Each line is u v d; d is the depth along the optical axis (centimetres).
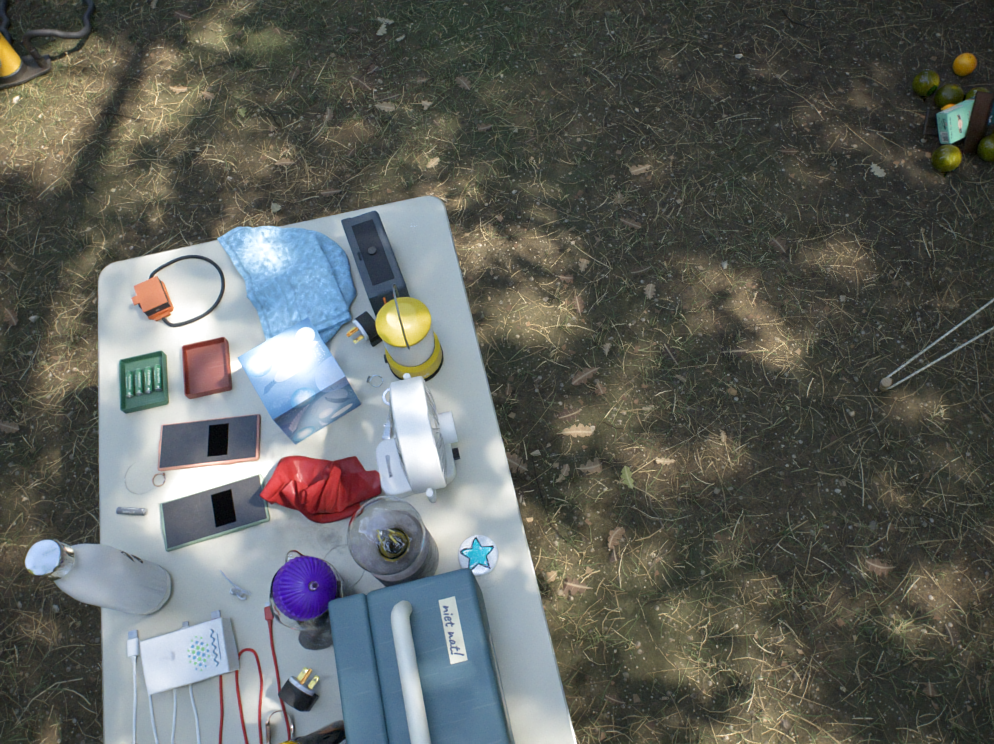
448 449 110.0
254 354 107.7
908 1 246.8
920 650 164.3
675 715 160.4
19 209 220.6
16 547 178.9
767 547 174.6
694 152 222.2
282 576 86.9
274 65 241.8
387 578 95.2
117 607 94.9
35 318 204.3
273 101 235.3
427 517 108.6
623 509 179.2
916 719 158.3
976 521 175.7
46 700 164.5
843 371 191.9
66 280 209.8
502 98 233.3
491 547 105.9
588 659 165.5
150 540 108.1
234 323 122.6
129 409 115.3
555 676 99.3
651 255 207.9
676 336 197.7
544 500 180.5
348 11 250.6
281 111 233.5
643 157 222.4
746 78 234.2
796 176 218.1
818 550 174.0
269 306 122.5
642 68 237.0
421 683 81.8
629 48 240.8
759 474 181.8
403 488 107.8
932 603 168.3
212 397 117.2
